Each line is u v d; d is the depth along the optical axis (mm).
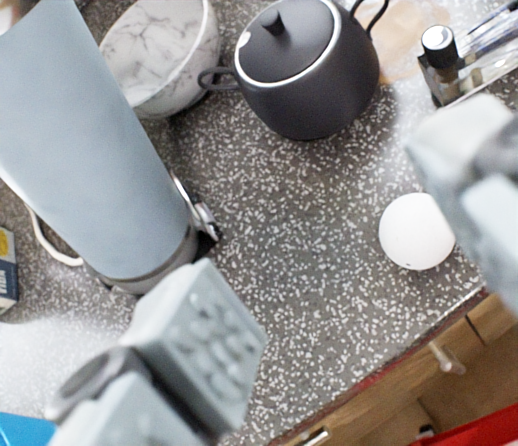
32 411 395
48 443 282
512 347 966
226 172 366
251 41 294
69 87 189
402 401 830
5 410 416
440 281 256
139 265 291
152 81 435
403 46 320
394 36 325
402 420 1038
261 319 308
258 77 286
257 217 336
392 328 262
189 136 401
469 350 777
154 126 431
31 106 180
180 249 310
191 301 62
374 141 308
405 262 243
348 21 274
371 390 550
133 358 52
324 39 268
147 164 256
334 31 271
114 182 235
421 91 301
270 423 280
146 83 433
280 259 315
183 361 54
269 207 334
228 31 423
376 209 291
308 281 299
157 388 52
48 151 200
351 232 295
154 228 277
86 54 195
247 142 365
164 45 433
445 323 263
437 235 231
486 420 779
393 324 262
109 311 383
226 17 432
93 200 234
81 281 413
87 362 54
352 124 321
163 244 292
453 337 569
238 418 57
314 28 271
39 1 162
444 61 251
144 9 411
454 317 264
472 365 1000
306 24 274
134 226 264
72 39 184
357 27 281
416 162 57
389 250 246
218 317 65
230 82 398
